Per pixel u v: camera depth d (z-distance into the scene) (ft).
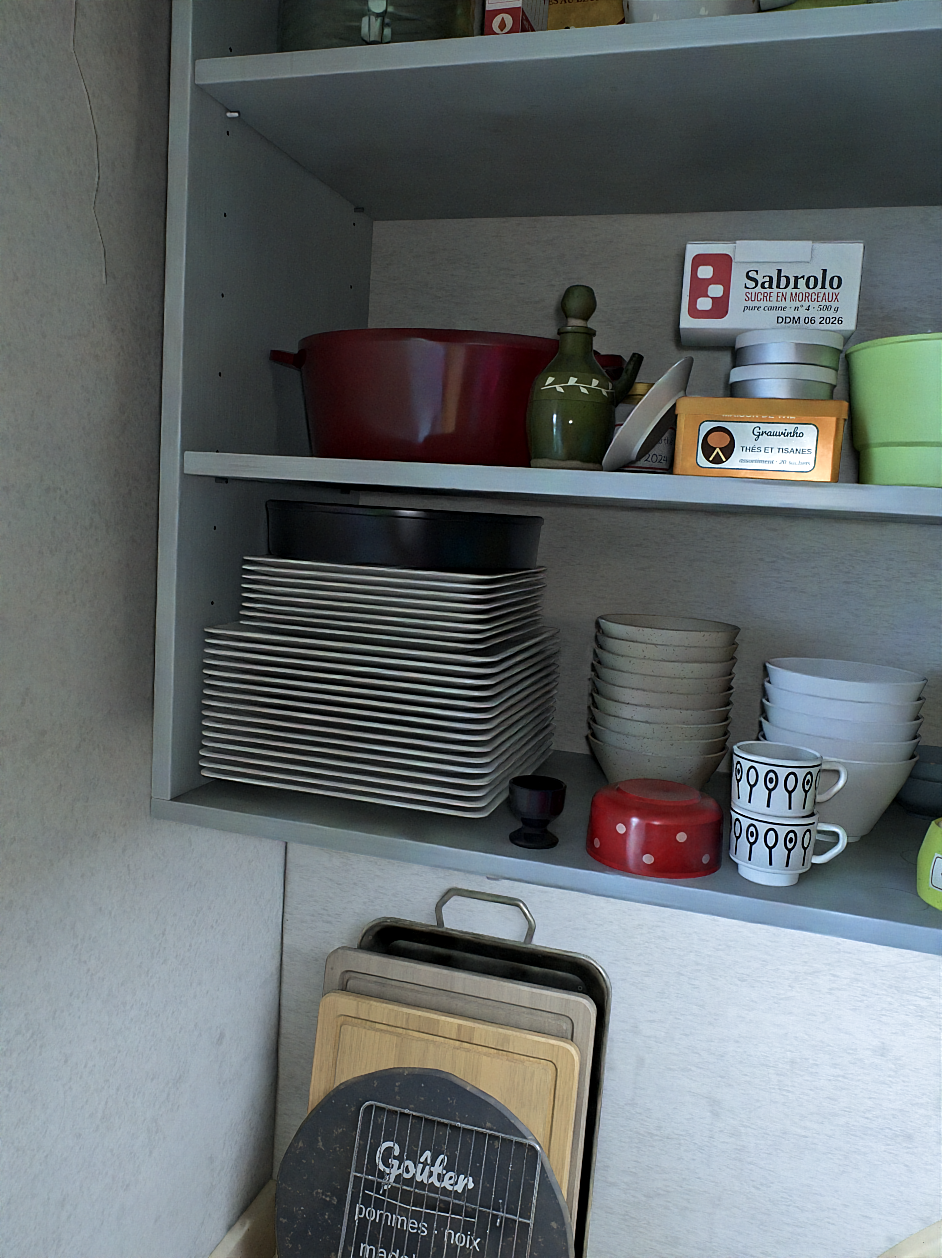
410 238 3.545
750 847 2.296
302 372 2.872
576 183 3.021
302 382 3.166
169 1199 3.361
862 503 2.097
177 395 2.548
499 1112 3.431
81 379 2.566
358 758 2.610
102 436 2.666
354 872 3.845
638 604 3.422
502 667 2.515
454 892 3.669
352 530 2.538
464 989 3.586
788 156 2.697
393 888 3.802
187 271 2.522
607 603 3.454
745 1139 3.482
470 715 2.464
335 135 2.753
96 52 2.506
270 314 2.936
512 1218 3.336
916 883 2.393
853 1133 3.369
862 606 3.207
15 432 2.365
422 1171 3.483
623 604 3.438
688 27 2.113
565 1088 3.403
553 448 2.345
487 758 2.494
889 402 2.180
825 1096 3.386
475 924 3.714
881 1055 3.318
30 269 2.362
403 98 2.476
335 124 2.674
